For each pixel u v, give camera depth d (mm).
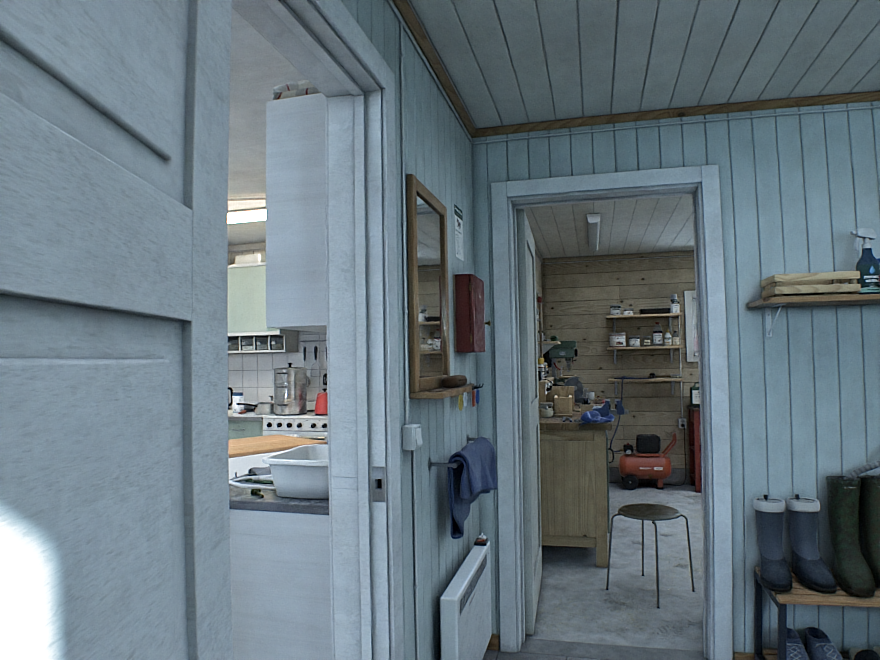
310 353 5088
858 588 1991
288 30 1244
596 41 1957
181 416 619
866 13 1754
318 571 1708
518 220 2839
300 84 1832
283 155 1788
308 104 1774
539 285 6068
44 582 378
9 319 362
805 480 2341
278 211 1784
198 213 646
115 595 465
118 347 495
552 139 2652
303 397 4620
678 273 6017
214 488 678
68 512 408
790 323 2378
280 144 1792
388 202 1548
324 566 1704
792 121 2401
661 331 5924
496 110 2527
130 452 499
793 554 2261
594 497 3667
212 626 655
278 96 1852
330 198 1569
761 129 2432
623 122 2576
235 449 3606
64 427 407
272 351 4928
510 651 2596
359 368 1518
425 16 1799
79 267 422
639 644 2629
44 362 388
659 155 2534
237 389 5256
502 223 2679
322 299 1737
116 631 463
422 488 1815
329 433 1553
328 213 1578
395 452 1545
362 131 1541
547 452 3751
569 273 6295
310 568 1715
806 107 2389
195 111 639
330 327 1555
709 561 2437
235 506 1779
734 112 2461
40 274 378
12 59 362
